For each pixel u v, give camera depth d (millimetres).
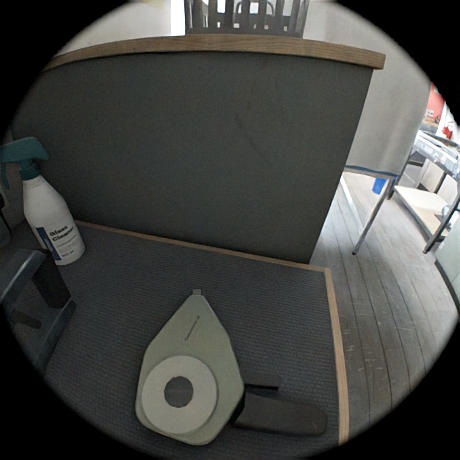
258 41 237
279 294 362
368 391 937
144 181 405
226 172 359
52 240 344
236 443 198
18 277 207
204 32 316
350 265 1655
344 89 253
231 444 197
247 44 241
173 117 323
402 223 2183
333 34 962
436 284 1501
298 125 293
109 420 202
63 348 263
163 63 279
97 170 414
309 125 290
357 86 247
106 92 317
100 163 402
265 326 315
